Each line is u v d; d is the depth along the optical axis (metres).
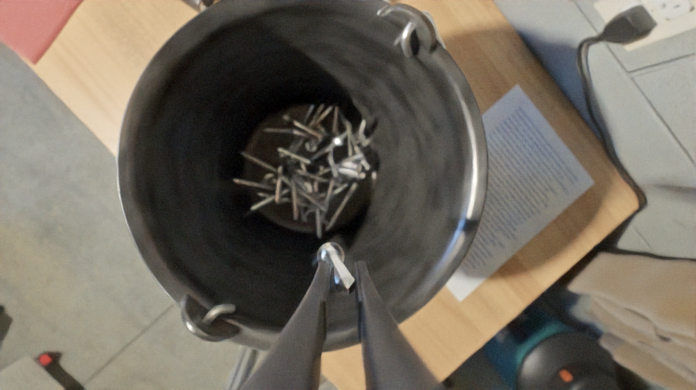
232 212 0.471
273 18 0.316
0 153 1.386
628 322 0.689
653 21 0.389
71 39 0.535
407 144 0.440
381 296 0.351
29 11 0.527
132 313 1.465
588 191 0.606
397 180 0.483
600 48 0.479
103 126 0.547
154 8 0.539
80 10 0.533
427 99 0.351
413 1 0.564
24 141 1.388
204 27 0.296
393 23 0.303
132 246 1.445
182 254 0.332
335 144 0.547
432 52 0.306
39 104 1.382
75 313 1.450
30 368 1.323
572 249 0.612
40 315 1.442
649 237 0.691
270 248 0.477
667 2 0.367
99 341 1.465
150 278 1.460
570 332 1.226
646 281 0.625
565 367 1.171
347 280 0.140
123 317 1.464
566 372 1.146
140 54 0.543
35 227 1.415
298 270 0.441
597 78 0.519
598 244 0.880
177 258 0.323
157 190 0.326
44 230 1.418
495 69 0.580
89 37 0.536
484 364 1.584
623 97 0.505
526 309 1.460
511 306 0.613
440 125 0.352
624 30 0.401
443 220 0.350
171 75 0.304
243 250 0.430
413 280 0.340
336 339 0.321
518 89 0.584
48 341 1.452
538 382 1.190
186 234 0.353
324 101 0.547
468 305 0.608
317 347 0.099
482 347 1.577
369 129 0.544
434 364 0.612
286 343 0.097
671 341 0.639
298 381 0.081
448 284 0.602
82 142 1.403
